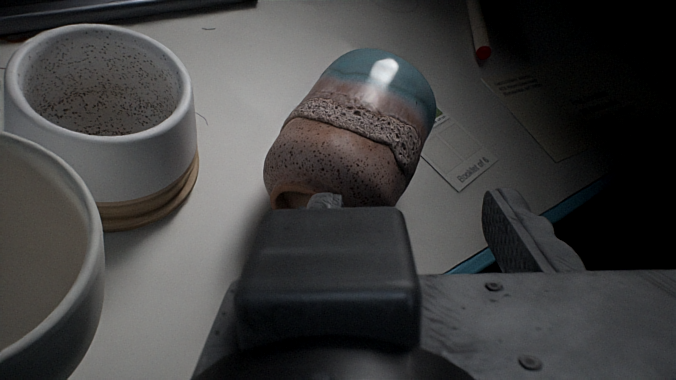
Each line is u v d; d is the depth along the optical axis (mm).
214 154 318
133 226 264
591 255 1738
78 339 169
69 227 200
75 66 270
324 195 200
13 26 311
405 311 81
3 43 314
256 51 387
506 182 395
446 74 453
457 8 530
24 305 222
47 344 148
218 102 344
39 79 255
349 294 81
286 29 415
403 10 492
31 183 189
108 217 257
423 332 103
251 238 292
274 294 82
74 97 291
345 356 79
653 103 549
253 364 81
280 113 357
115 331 239
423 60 454
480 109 440
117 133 294
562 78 515
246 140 333
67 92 284
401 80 284
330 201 194
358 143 254
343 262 89
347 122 257
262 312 82
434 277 122
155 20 370
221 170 313
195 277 268
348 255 91
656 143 507
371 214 107
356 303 81
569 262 146
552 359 94
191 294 262
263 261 90
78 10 330
